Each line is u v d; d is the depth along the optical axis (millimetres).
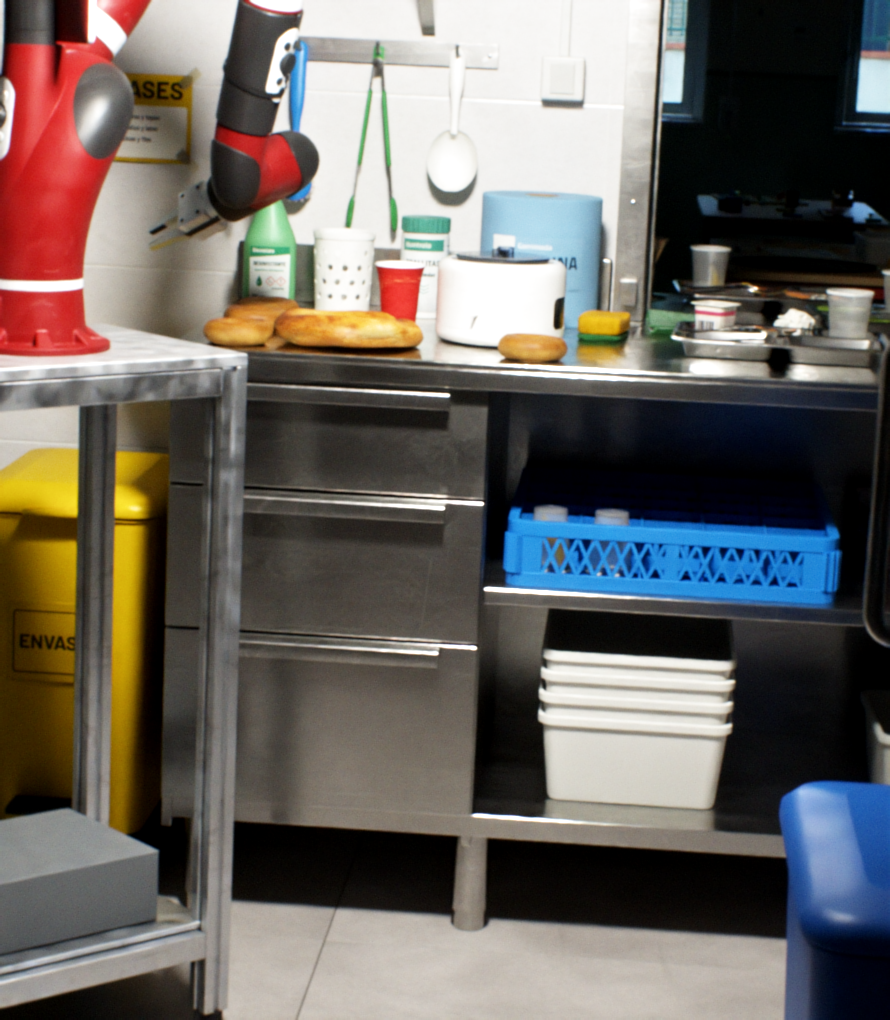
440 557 3849
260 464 3845
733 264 7686
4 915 3404
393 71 4384
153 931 3527
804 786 2640
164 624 4223
